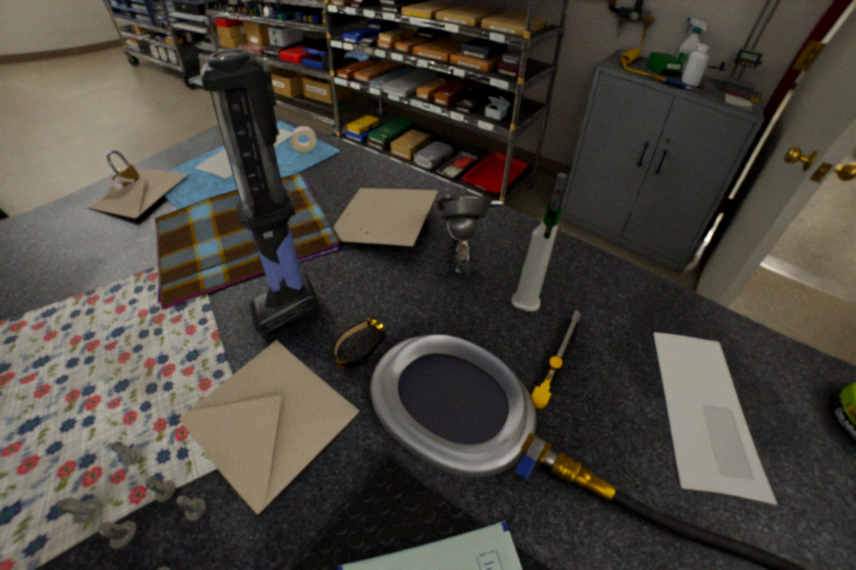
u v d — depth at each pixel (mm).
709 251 2036
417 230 653
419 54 1947
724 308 586
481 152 2499
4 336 487
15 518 344
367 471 402
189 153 872
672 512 371
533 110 2045
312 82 2910
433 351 491
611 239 2179
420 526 360
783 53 1569
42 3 4299
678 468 403
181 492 367
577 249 676
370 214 705
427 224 708
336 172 820
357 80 2269
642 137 1769
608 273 637
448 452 399
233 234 659
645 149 1757
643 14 1810
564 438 436
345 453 415
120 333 502
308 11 2415
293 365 490
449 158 2427
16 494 357
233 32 2940
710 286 1626
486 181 2254
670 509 373
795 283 2000
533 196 2476
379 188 782
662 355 519
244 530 347
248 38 2944
